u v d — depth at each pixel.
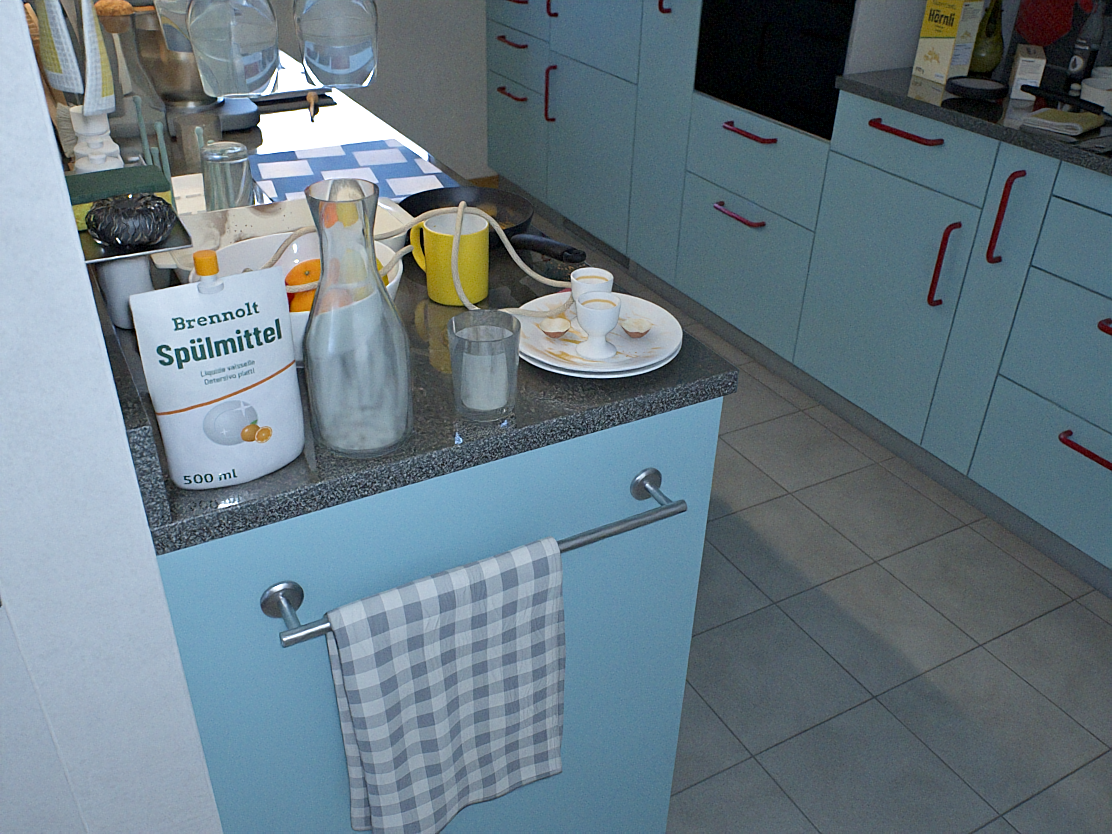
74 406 0.758
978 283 2.220
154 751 0.958
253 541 0.899
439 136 4.188
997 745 1.819
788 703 1.893
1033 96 2.242
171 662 0.917
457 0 3.950
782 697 1.905
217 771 1.011
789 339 2.840
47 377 0.738
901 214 2.368
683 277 3.235
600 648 1.231
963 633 2.070
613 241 3.570
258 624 0.947
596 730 1.312
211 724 0.978
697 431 1.128
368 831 1.177
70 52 0.667
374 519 0.956
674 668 1.333
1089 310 1.998
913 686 1.939
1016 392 2.199
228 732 0.994
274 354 0.869
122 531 0.829
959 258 2.249
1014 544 2.331
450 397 1.042
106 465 0.794
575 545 1.024
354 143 1.812
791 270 2.762
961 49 2.326
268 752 1.034
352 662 0.926
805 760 1.779
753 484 2.514
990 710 1.891
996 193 2.124
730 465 2.585
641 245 3.412
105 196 0.882
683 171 3.097
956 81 2.250
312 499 0.909
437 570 1.030
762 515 2.402
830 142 2.539
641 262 3.438
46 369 0.735
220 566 0.894
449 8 3.949
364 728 0.968
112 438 0.785
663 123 3.130
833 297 2.640
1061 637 2.067
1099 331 1.990
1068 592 2.190
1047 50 2.577
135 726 0.932
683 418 1.106
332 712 1.053
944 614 2.118
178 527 0.853
